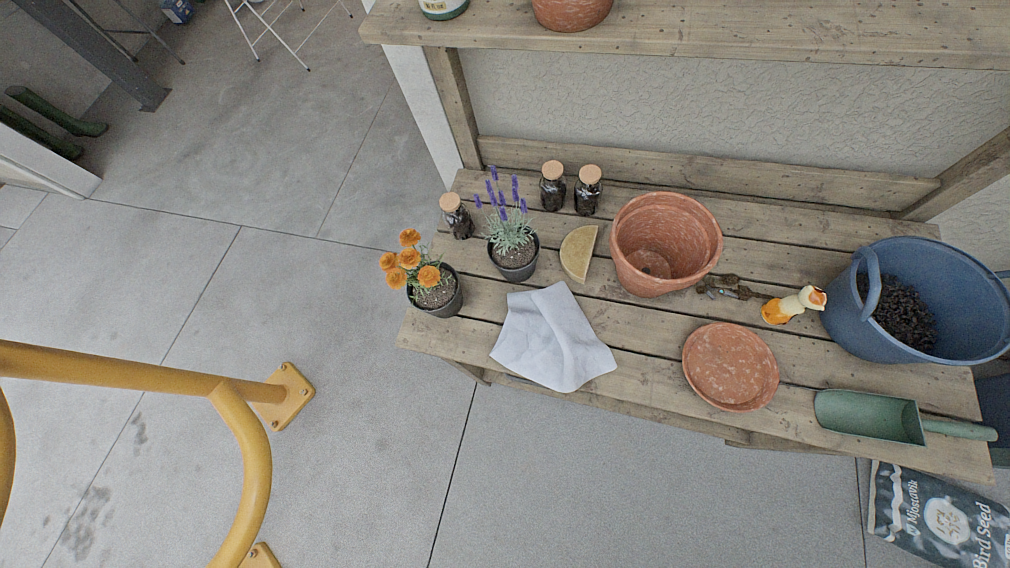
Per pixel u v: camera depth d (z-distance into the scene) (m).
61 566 1.504
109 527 1.541
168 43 2.989
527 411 1.512
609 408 1.294
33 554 1.537
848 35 0.402
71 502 1.603
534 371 0.730
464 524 1.381
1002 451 0.965
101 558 1.497
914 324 0.657
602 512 1.340
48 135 2.471
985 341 0.563
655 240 0.765
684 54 0.442
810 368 0.671
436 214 1.967
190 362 1.802
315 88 2.519
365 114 2.351
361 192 2.095
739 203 0.822
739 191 0.822
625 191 0.872
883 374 0.652
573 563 1.292
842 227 0.769
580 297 0.781
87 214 2.312
